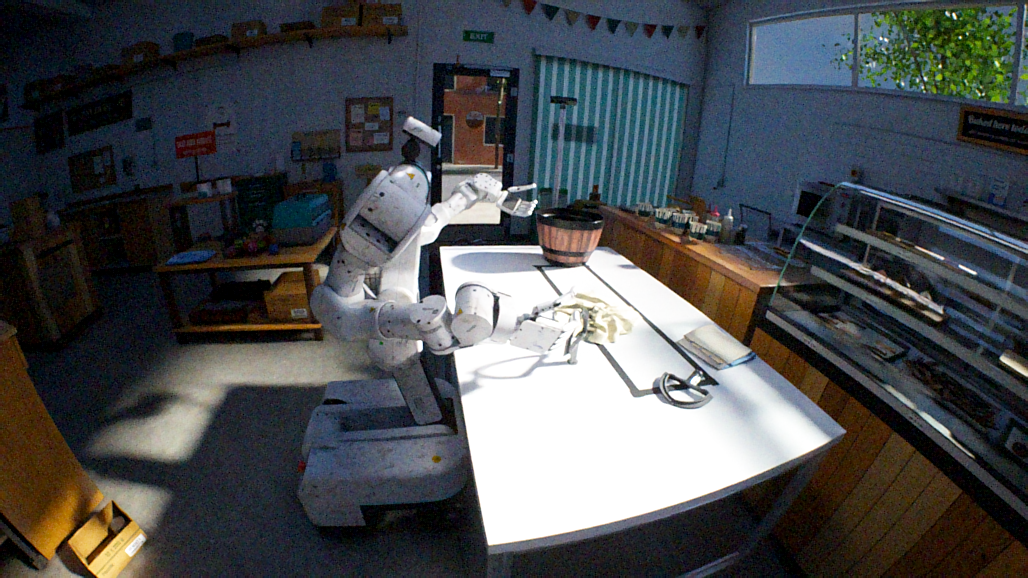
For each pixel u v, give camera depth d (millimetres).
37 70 2061
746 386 844
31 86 1962
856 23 2048
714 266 1446
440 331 705
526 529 503
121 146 3012
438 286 2767
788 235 3369
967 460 434
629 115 4379
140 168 3216
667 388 841
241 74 3193
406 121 829
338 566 1028
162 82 2902
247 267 2063
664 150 4673
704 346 989
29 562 519
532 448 662
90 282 2140
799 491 751
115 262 3250
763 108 3486
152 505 1012
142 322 2303
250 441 1482
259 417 1638
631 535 1219
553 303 716
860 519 721
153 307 2555
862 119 2299
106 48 2413
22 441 602
